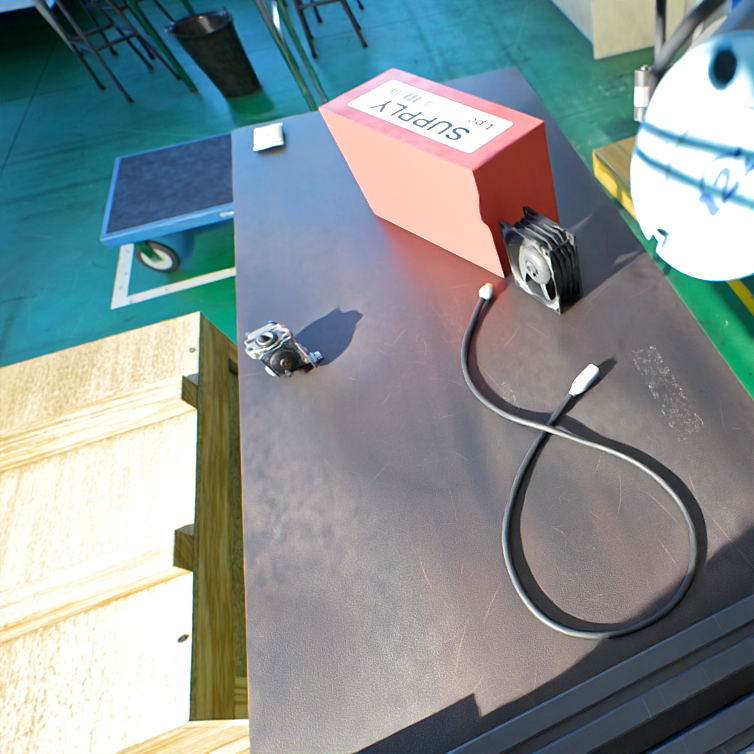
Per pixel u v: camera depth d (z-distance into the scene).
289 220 0.609
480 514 0.399
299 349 0.470
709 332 1.519
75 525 0.660
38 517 0.667
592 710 0.295
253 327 0.515
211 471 0.731
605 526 0.390
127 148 2.186
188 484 0.687
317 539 0.392
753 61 0.114
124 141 2.218
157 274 1.738
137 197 1.653
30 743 0.529
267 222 0.608
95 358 0.815
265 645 0.352
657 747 0.287
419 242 0.579
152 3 3.079
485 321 0.510
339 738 0.320
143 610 0.598
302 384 0.474
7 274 1.763
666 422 0.439
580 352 0.484
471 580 0.371
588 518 0.394
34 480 0.697
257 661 0.346
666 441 0.429
